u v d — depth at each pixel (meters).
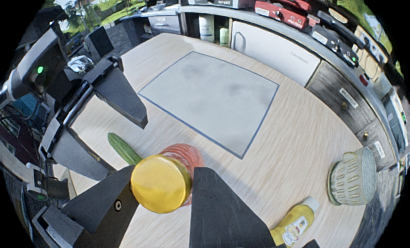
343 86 0.303
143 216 0.220
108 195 0.055
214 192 0.067
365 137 0.265
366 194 0.093
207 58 0.452
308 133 0.290
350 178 0.132
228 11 0.453
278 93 0.359
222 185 0.073
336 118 0.308
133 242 0.186
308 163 0.253
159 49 0.531
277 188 0.236
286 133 0.295
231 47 0.670
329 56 0.281
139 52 0.545
